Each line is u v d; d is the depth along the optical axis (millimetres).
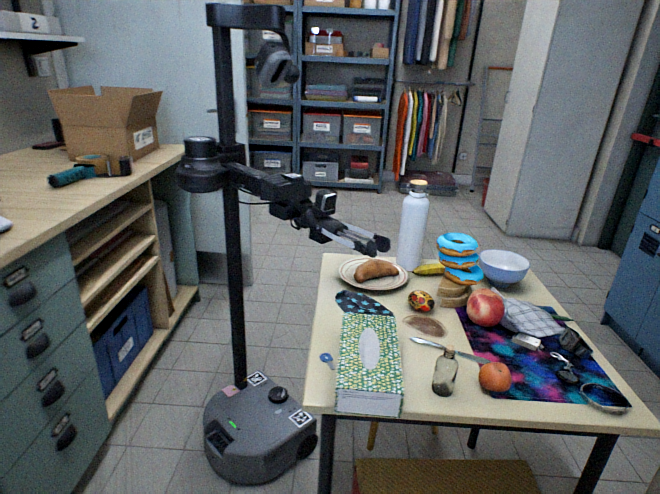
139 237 1740
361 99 4117
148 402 1701
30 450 1067
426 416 745
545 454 1557
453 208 4119
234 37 1996
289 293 2522
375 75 4470
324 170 4395
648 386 1917
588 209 3308
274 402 1514
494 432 1640
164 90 2124
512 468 980
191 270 2309
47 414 1124
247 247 2455
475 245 1029
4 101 1762
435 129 4195
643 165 3016
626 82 2946
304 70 4441
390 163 4853
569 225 3451
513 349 917
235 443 1352
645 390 1892
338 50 4032
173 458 1474
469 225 3707
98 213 1536
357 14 4185
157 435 1558
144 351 1820
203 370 1884
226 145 1182
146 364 1752
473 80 4445
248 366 1921
